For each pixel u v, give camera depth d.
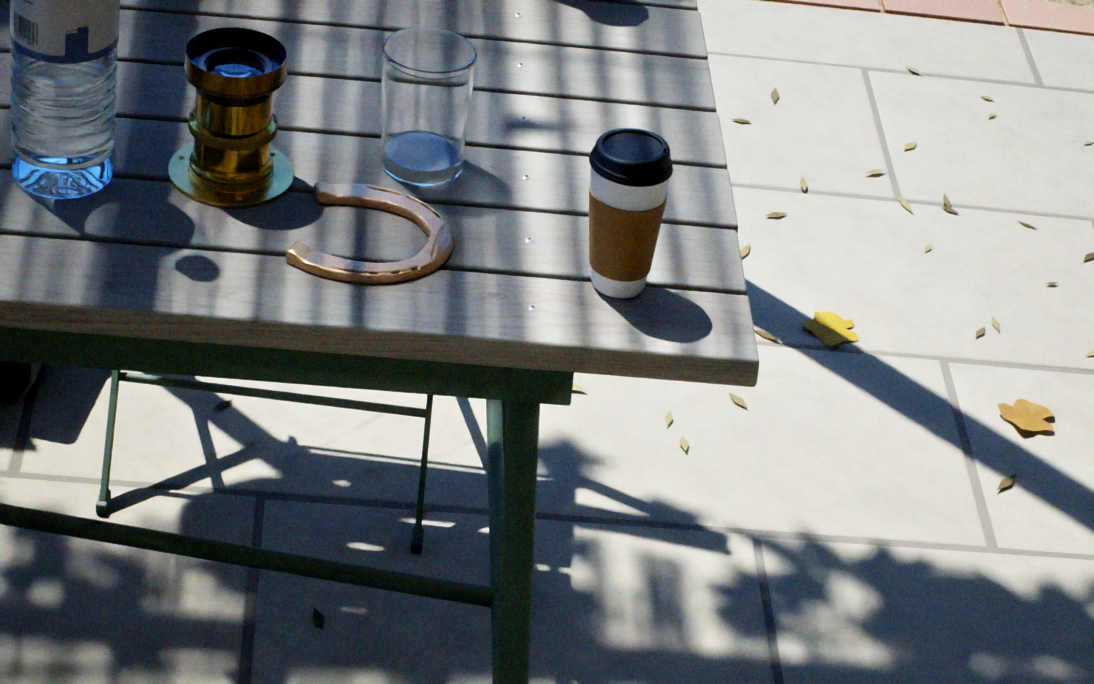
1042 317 3.818
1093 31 4.618
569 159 2.323
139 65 2.369
